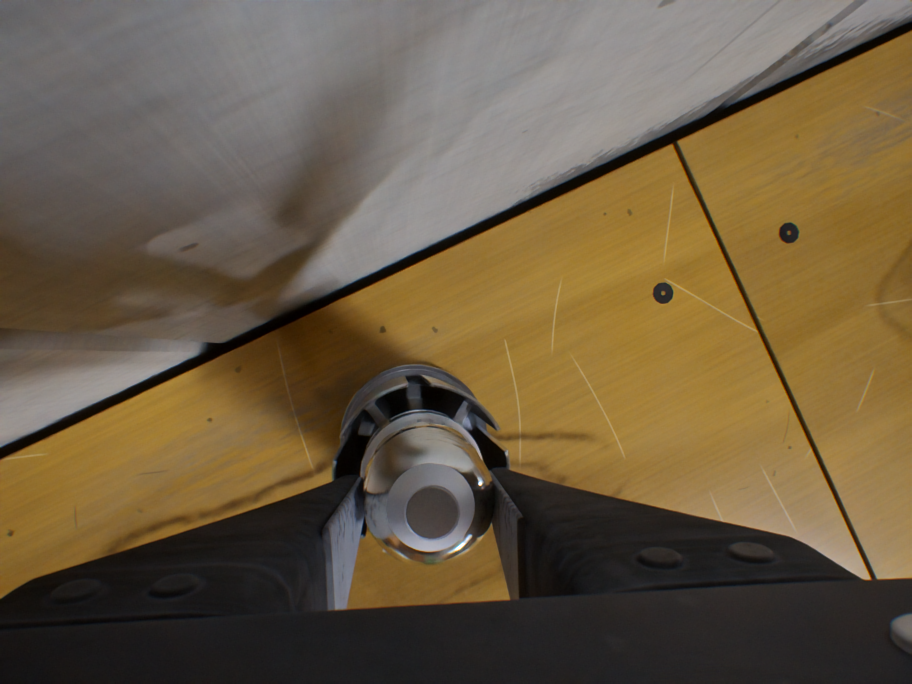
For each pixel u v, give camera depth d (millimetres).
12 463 215
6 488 214
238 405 222
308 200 110
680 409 237
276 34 57
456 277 229
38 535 216
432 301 228
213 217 95
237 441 222
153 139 65
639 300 236
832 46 220
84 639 50
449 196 163
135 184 73
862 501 245
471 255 229
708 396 239
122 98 55
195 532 91
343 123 84
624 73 127
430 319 228
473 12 71
